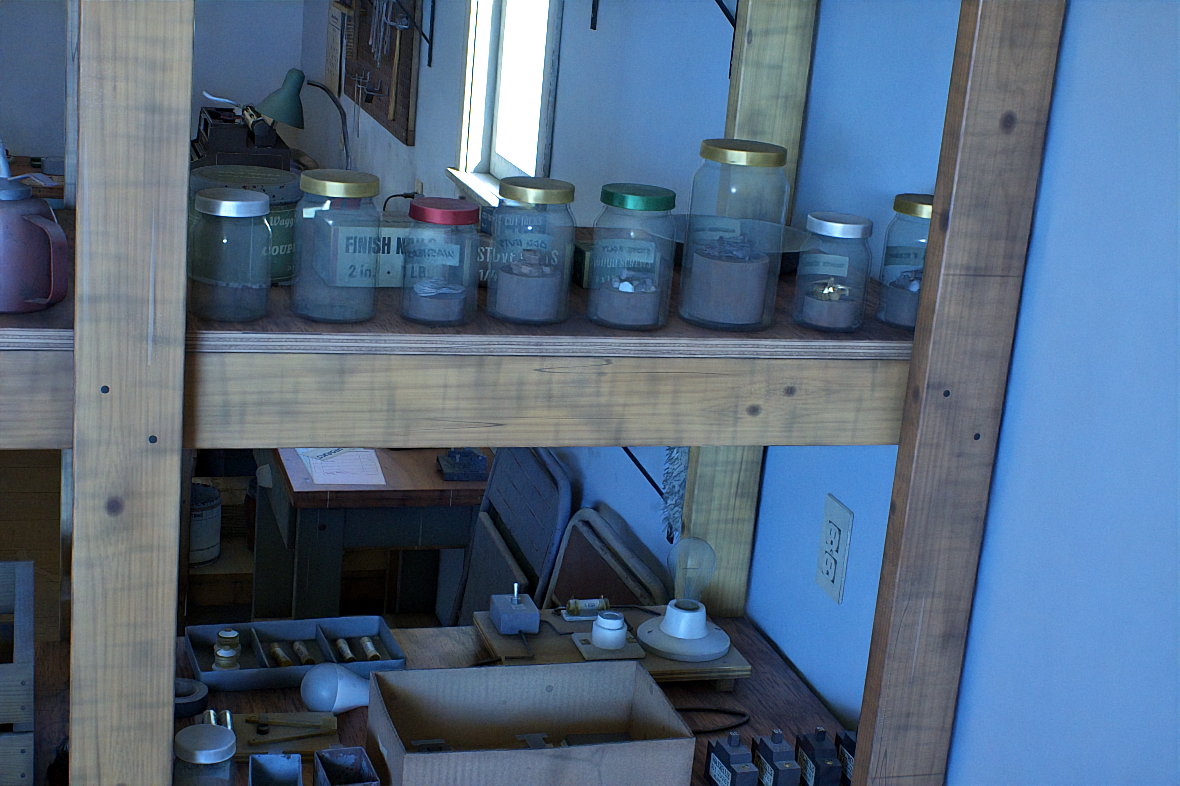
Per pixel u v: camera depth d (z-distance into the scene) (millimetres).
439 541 3581
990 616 1833
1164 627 1552
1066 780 1698
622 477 2970
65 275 1526
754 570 2429
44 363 1529
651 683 1953
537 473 3198
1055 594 1717
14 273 1545
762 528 2403
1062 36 1711
